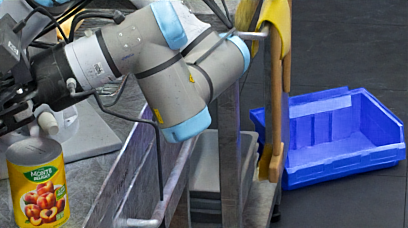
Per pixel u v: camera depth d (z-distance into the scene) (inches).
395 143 129.81
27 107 48.99
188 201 87.71
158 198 75.15
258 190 115.26
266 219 110.11
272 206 112.98
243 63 55.18
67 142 63.18
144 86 50.93
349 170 127.10
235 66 54.45
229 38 55.20
